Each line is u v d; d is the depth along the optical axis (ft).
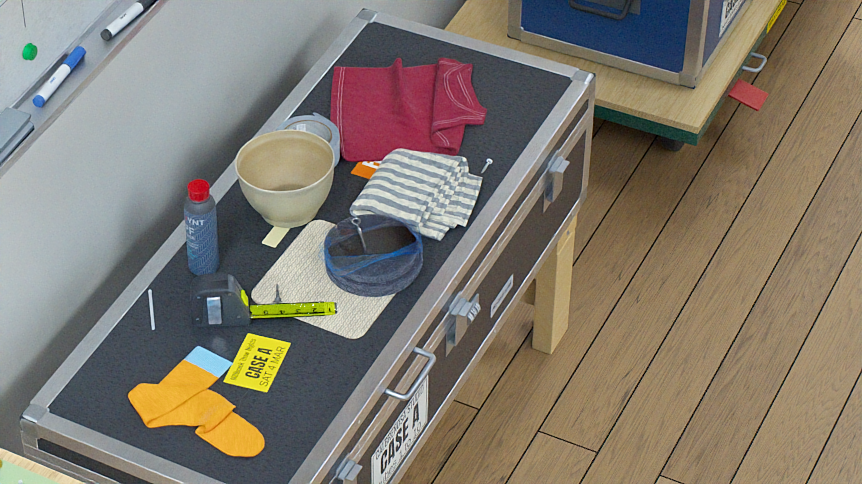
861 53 15.641
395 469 11.560
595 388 13.430
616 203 14.674
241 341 11.230
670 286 14.039
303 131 11.903
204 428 10.764
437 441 13.217
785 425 13.073
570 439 13.137
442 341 11.605
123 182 11.949
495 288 12.154
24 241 11.180
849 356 13.447
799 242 14.240
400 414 11.356
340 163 12.215
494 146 12.210
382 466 11.345
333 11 13.769
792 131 15.070
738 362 13.490
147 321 11.400
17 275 11.223
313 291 11.442
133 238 12.263
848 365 13.392
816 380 13.322
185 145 12.487
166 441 10.755
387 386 11.039
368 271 11.339
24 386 11.655
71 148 11.320
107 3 11.108
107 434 10.824
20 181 10.960
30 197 11.098
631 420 13.209
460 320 11.612
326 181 11.629
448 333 11.632
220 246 11.786
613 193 14.752
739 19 14.917
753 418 13.136
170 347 11.242
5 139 10.293
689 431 13.103
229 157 13.061
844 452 12.876
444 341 11.636
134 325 11.386
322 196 11.667
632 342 13.696
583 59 14.817
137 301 11.520
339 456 10.722
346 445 10.764
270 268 11.622
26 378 11.647
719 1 14.299
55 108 10.521
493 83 12.630
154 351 11.230
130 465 10.684
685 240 14.347
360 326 11.218
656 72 14.498
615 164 14.972
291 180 12.037
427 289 11.392
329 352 11.116
